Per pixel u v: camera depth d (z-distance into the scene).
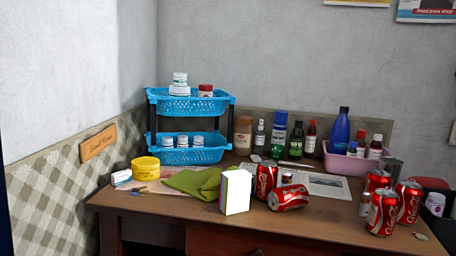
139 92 1.313
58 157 0.862
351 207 1.008
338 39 1.305
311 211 0.969
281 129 1.302
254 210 0.953
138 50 1.266
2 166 0.506
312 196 1.061
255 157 1.313
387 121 1.345
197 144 1.307
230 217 0.909
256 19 1.341
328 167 1.247
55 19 0.805
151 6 1.340
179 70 1.453
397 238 0.864
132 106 1.266
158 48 1.445
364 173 1.222
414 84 1.298
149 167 1.073
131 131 1.265
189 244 0.934
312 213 0.958
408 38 1.261
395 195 0.855
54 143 0.851
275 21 1.330
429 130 1.332
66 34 0.850
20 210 0.753
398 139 1.363
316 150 1.429
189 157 1.224
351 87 1.343
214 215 0.913
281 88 1.394
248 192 0.934
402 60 1.284
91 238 1.069
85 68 0.946
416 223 0.942
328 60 1.332
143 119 1.363
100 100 1.041
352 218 0.946
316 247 0.865
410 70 1.288
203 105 1.181
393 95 1.322
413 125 1.338
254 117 1.440
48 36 0.788
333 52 1.321
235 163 1.289
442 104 1.299
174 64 1.450
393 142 1.369
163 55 1.449
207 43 1.401
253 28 1.352
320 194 1.071
